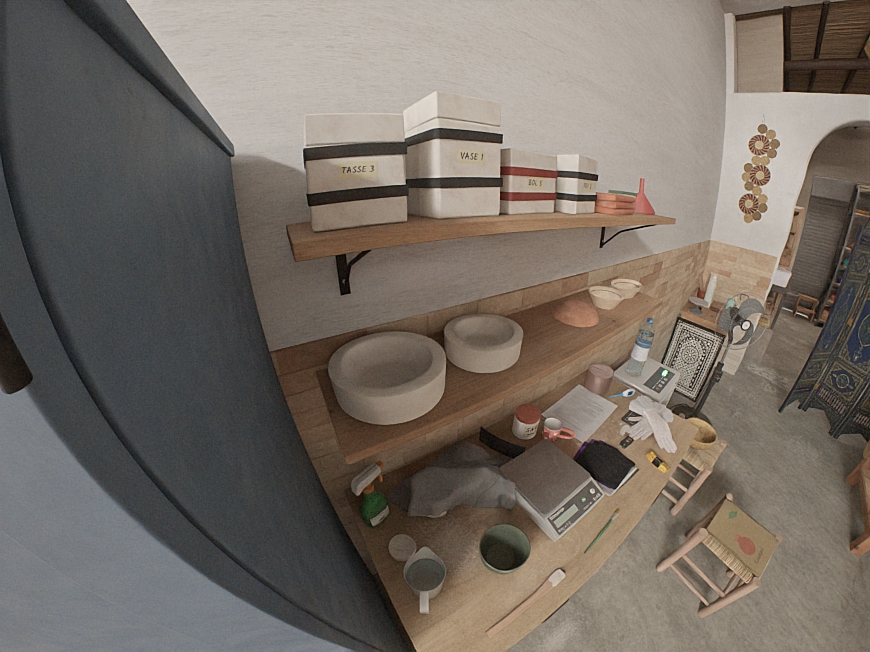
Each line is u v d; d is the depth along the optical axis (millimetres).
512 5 521
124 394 71
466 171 404
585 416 1019
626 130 913
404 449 840
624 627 719
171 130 139
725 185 1997
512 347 574
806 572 548
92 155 61
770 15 1062
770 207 1656
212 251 241
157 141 119
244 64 346
